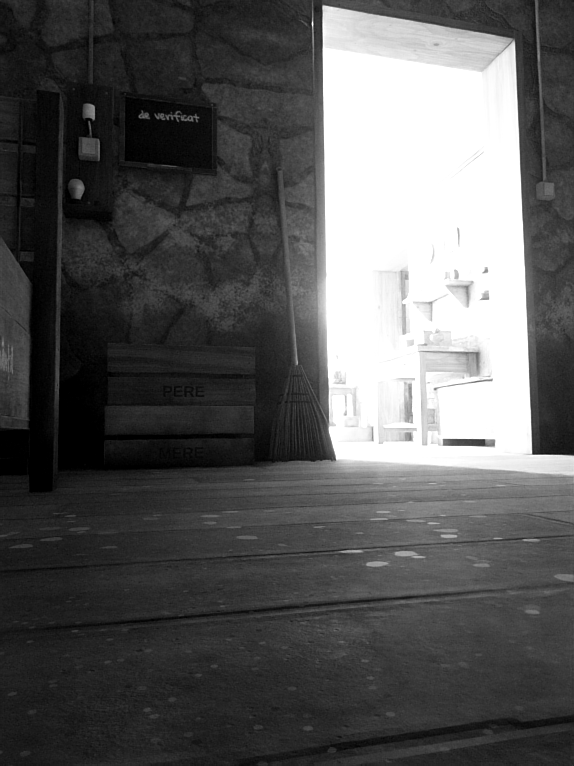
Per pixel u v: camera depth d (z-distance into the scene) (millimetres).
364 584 422
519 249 2750
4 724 223
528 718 223
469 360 4623
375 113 4086
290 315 2255
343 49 2858
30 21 2268
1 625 340
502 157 2881
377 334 6708
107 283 2268
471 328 4764
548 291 2758
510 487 1136
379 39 2788
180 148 2364
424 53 2895
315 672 269
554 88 2850
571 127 2858
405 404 6825
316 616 350
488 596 389
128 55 2353
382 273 6779
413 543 577
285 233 2359
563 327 2764
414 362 4595
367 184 5253
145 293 2297
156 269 2314
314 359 2447
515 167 2783
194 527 697
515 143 2784
